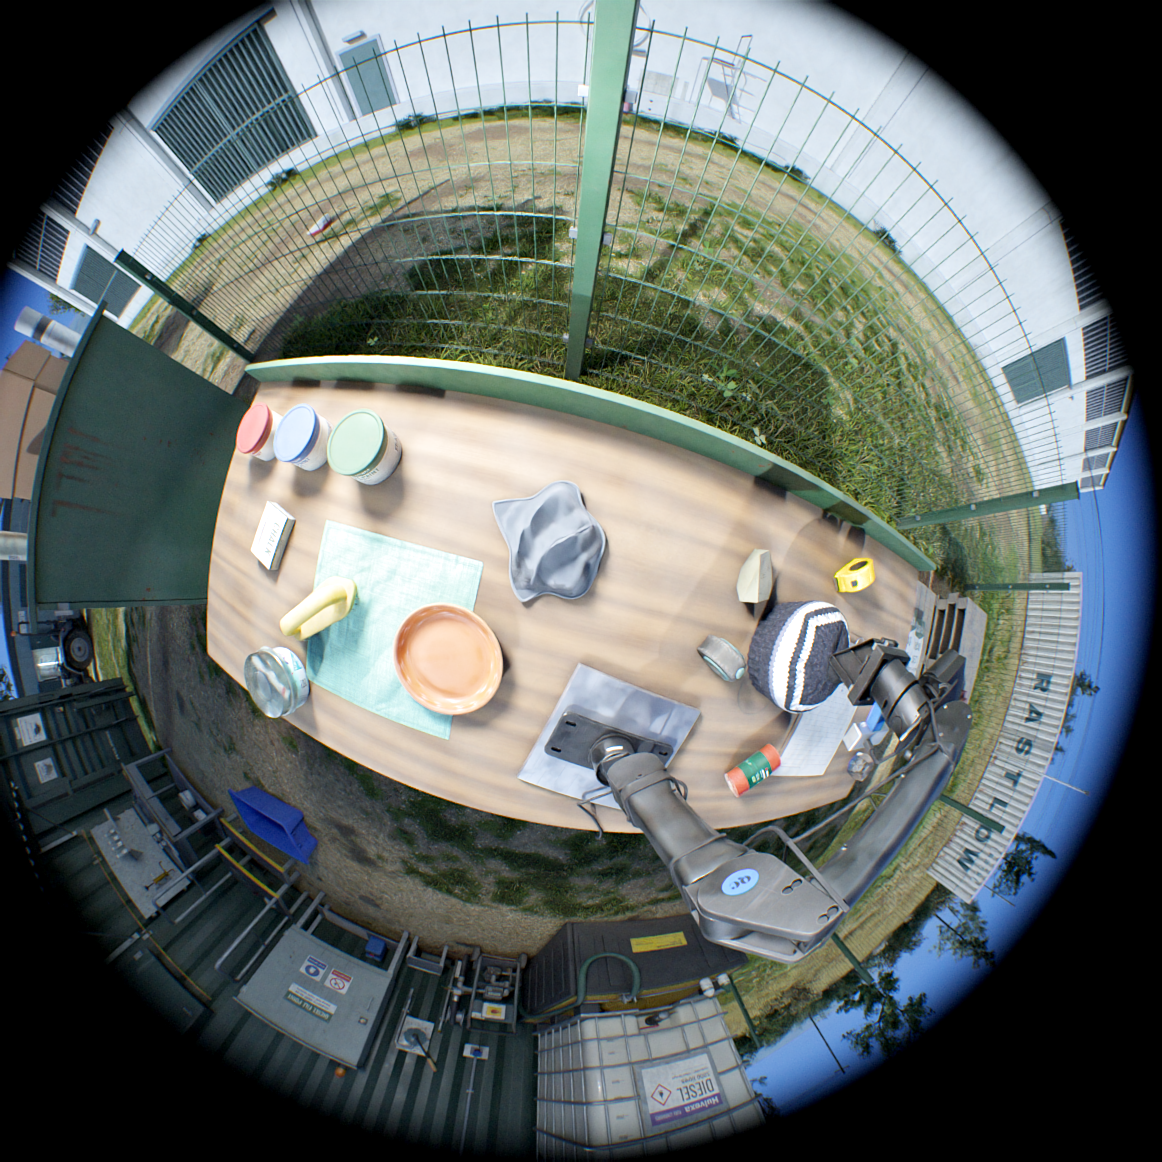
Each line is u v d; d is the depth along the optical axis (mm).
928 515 1039
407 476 525
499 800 495
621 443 527
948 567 1322
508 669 509
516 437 528
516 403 531
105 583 221
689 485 524
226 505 524
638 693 493
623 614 513
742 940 79
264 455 499
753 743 499
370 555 517
